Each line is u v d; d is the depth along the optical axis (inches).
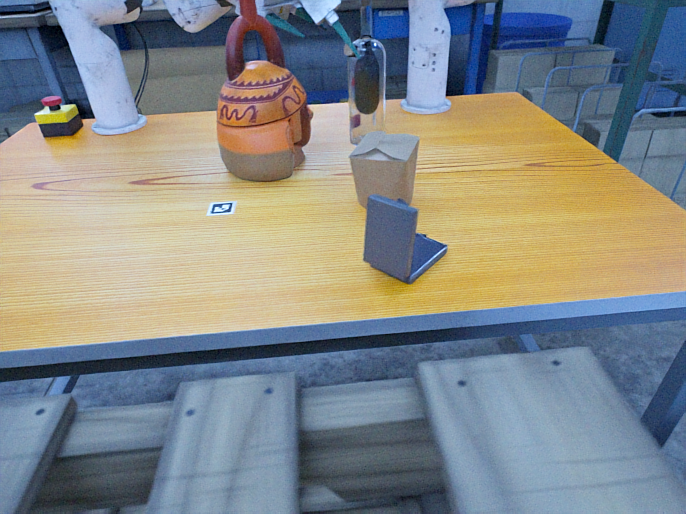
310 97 116.40
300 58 117.68
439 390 12.83
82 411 13.41
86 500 13.61
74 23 36.69
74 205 30.53
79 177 34.24
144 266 24.43
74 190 32.43
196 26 36.05
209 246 25.82
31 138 41.76
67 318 21.21
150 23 110.18
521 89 93.40
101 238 26.94
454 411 12.25
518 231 25.96
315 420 12.89
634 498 10.21
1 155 38.54
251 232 26.90
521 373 13.21
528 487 10.50
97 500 13.66
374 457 13.73
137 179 33.57
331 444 13.13
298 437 12.78
